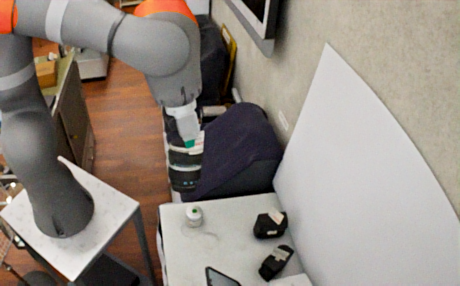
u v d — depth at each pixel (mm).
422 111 406
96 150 2671
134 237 2084
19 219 1000
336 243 674
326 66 702
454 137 333
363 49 551
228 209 993
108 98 3216
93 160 2587
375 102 534
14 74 590
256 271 837
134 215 1081
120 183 2419
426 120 398
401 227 457
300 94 889
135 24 450
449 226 336
